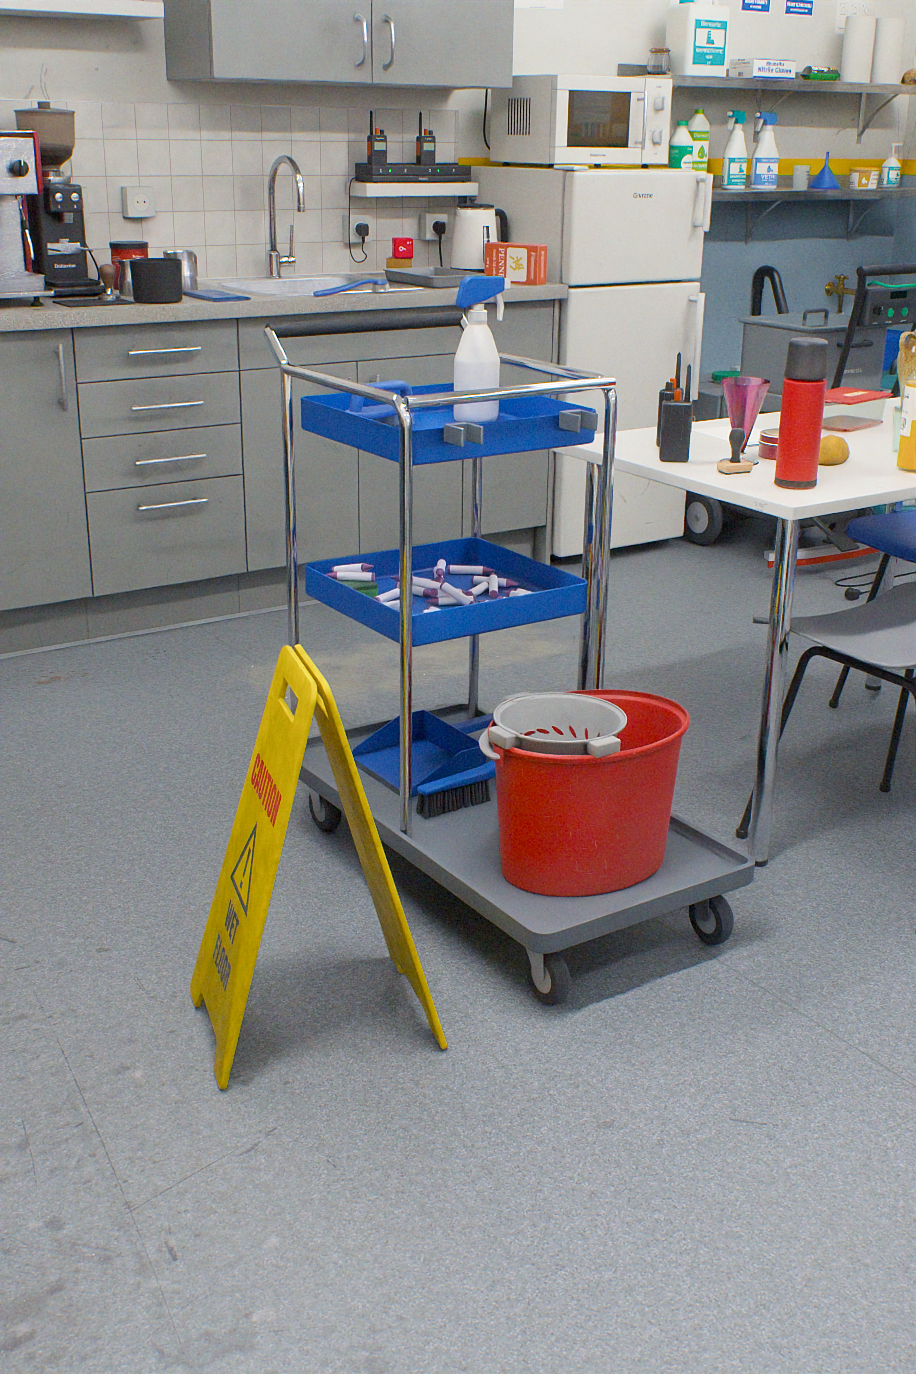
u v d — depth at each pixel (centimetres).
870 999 246.2
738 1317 179.5
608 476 267.1
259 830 221.2
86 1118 213.9
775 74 522.3
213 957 234.2
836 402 320.6
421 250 489.3
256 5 402.7
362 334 421.9
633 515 496.5
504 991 247.0
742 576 481.8
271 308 399.6
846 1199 199.7
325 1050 230.5
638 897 248.0
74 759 335.2
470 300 273.8
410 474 243.1
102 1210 195.8
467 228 458.4
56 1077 223.0
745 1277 185.8
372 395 245.9
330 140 459.8
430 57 436.0
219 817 308.0
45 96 410.1
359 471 435.1
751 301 578.5
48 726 353.5
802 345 261.0
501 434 254.0
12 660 396.8
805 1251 190.3
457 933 264.7
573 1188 201.1
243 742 345.8
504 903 245.5
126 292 403.3
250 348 404.1
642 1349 174.6
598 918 237.6
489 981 249.9
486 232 459.1
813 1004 244.6
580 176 443.6
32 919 267.4
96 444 388.1
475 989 247.5
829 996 246.9
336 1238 191.4
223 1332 176.2
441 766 285.9
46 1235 191.2
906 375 342.9
